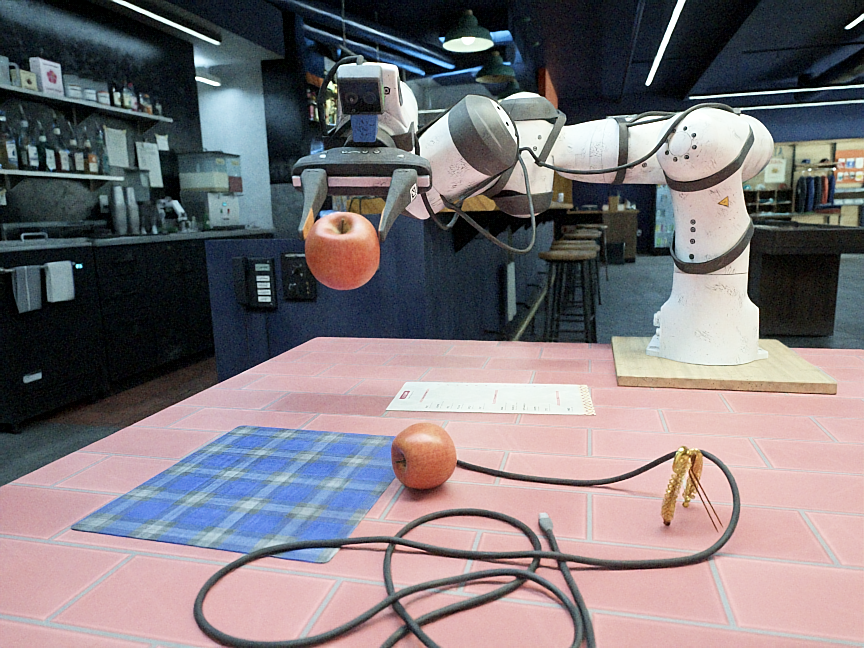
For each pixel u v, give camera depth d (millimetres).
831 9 7510
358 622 397
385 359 1139
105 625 412
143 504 583
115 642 395
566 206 7788
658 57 7233
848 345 4351
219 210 5011
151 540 518
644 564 457
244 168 6272
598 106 12915
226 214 5106
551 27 7919
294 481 624
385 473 636
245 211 6360
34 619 420
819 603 413
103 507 579
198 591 446
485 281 3889
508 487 599
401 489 601
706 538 497
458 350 1196
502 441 719
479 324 3719
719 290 950
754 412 793
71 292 3165
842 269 9144
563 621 402
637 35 8405
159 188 4785
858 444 679
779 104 11186
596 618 404
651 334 4917
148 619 417
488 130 722
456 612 414
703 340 964
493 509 556
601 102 12886
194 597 439
